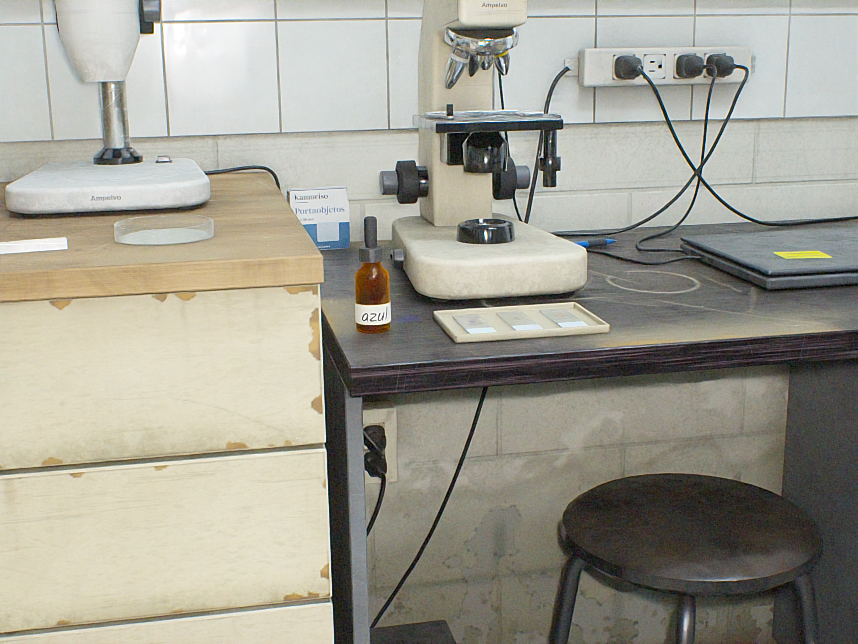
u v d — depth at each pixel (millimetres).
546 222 1664
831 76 1695
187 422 968
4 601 972
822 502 1698
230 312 953
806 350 1062
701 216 1712
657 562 1206
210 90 1518
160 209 1211
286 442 989
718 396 1790
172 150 1532
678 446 1797
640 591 1845
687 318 1122
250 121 1538
